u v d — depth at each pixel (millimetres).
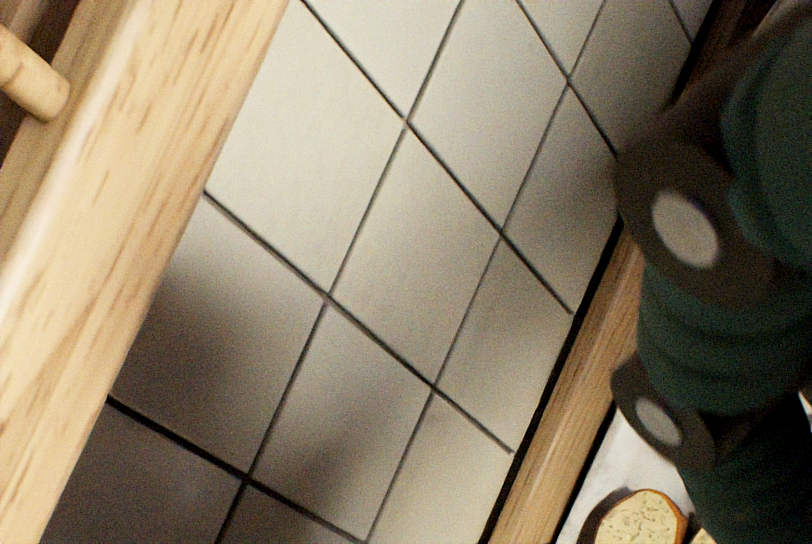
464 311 602
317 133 494
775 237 78
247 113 463
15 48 169
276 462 527
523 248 627
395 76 521
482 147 579
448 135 557
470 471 644
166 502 483
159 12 177
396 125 529
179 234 191
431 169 555
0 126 367
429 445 609
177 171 187
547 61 600
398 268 555
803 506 122
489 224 599
